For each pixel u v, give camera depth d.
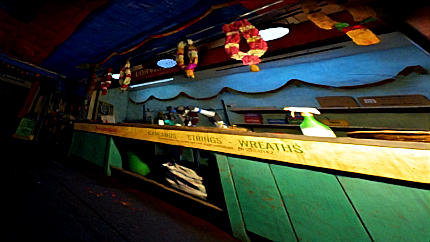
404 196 0.542
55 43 3.309
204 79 3.368
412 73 1.673
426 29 1.136
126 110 4.766
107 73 2.436
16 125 3.443
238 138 0.929
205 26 2.057
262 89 2.557
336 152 0.667
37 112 6.327
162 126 1.340
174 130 1.245
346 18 1.439
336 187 0.642
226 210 0.871
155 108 3.993
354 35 0.761
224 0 1.674
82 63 3.833
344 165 0.640
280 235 0.688
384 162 0.584
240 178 0.860
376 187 0.583
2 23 3.103
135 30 2.392
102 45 2.927
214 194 0.985
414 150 0.555
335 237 0.598
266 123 2.342
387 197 0.561
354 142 0.646
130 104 4.759
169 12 1.944
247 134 0.907
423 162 0.535
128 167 1.597
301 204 0.684
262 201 0.768
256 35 1.083
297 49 1.706
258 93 2.541
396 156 0.573
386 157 0.585
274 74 2.528
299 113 2.056
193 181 1.064
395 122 1.623
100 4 2.089
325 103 1.911
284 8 1.634
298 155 0.738
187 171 1.140
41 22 2.764
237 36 1.196
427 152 0.538
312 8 0.925
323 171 0.680
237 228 0.786
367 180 0.601
